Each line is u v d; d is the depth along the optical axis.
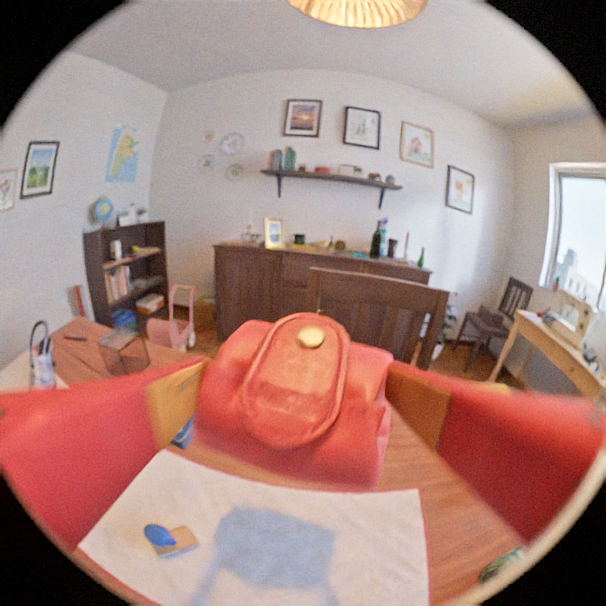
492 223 1.597
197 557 0.091
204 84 1.342
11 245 0.379
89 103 0.540
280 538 0.141
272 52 0.978
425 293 0.566
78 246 1.080
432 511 0.158
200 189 1.799
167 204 1.868
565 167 0.590
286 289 1.585
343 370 0.093
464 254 1.762
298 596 0.063
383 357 0.110
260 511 0.174
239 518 0.159
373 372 0.097
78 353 0.335
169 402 0.058
